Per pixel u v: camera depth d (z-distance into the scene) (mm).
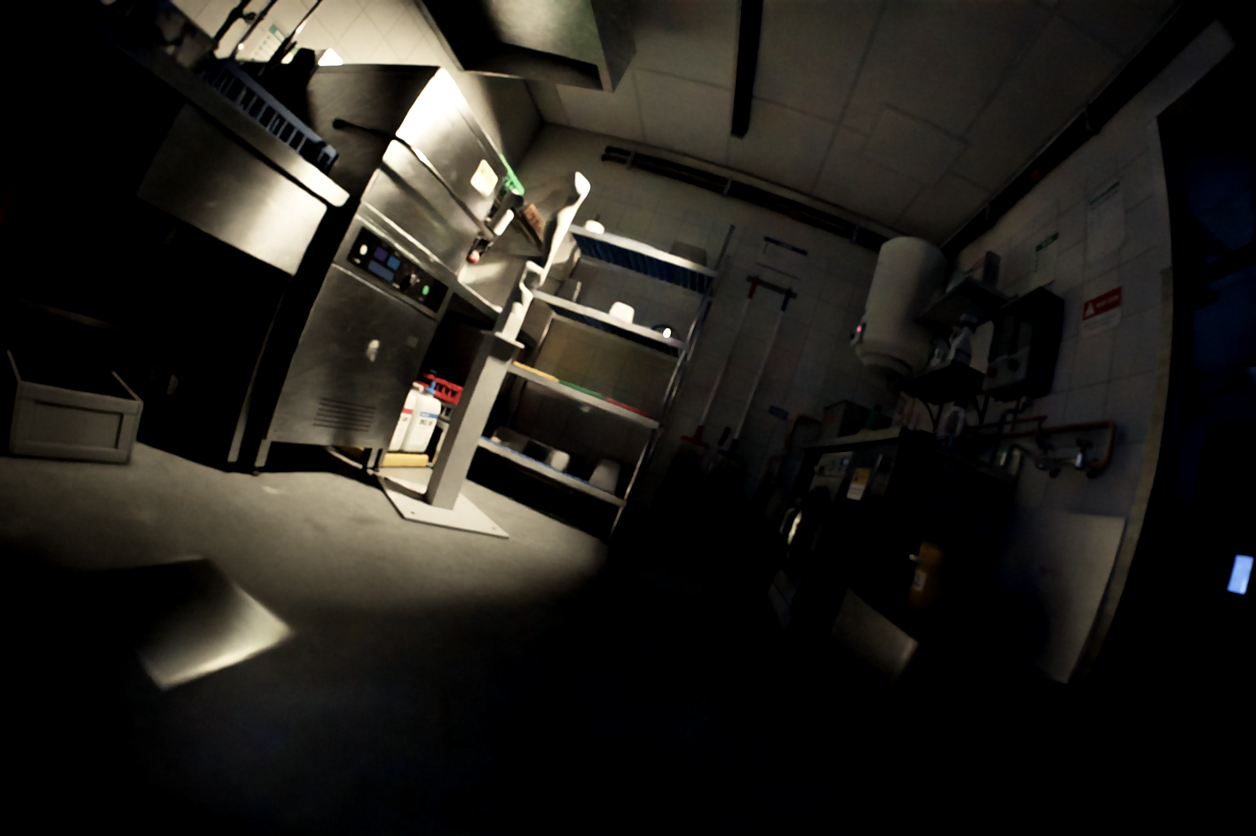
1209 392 2003
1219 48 457
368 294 1456
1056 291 1402
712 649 1515
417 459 2369
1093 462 973
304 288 1245
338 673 669
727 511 2923
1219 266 1301
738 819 668
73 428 659
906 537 1418
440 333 3171
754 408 2963
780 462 2869
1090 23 911
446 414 2813
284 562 909
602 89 2114
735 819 666
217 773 347
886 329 2448
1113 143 1075
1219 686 2164
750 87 2203
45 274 762
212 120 722
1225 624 2430
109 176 746
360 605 917
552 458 2642
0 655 217
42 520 460
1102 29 896
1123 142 1014
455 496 1886
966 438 1772
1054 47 1114
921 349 2407
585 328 3048
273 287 1264
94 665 341
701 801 700
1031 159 1723
